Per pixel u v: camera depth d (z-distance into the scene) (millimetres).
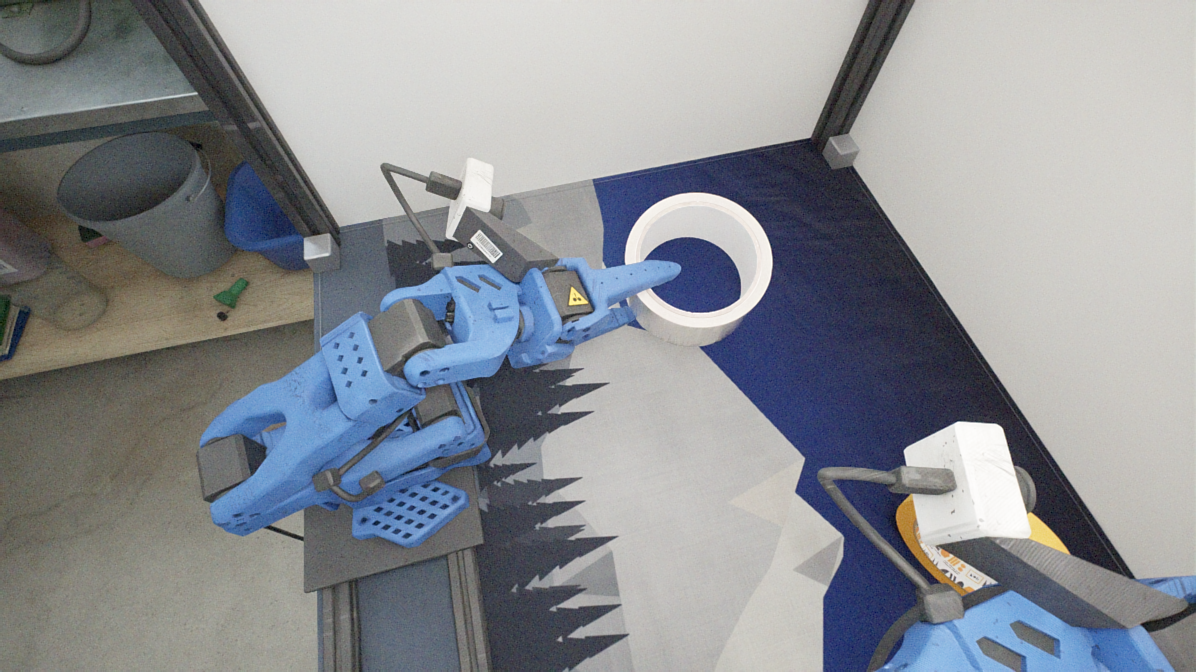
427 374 276
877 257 605
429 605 431
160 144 1319
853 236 619
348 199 589
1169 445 399
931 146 550
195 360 1468
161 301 1362
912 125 568
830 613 431
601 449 494
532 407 514
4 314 1286
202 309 1352
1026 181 461
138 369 1454
